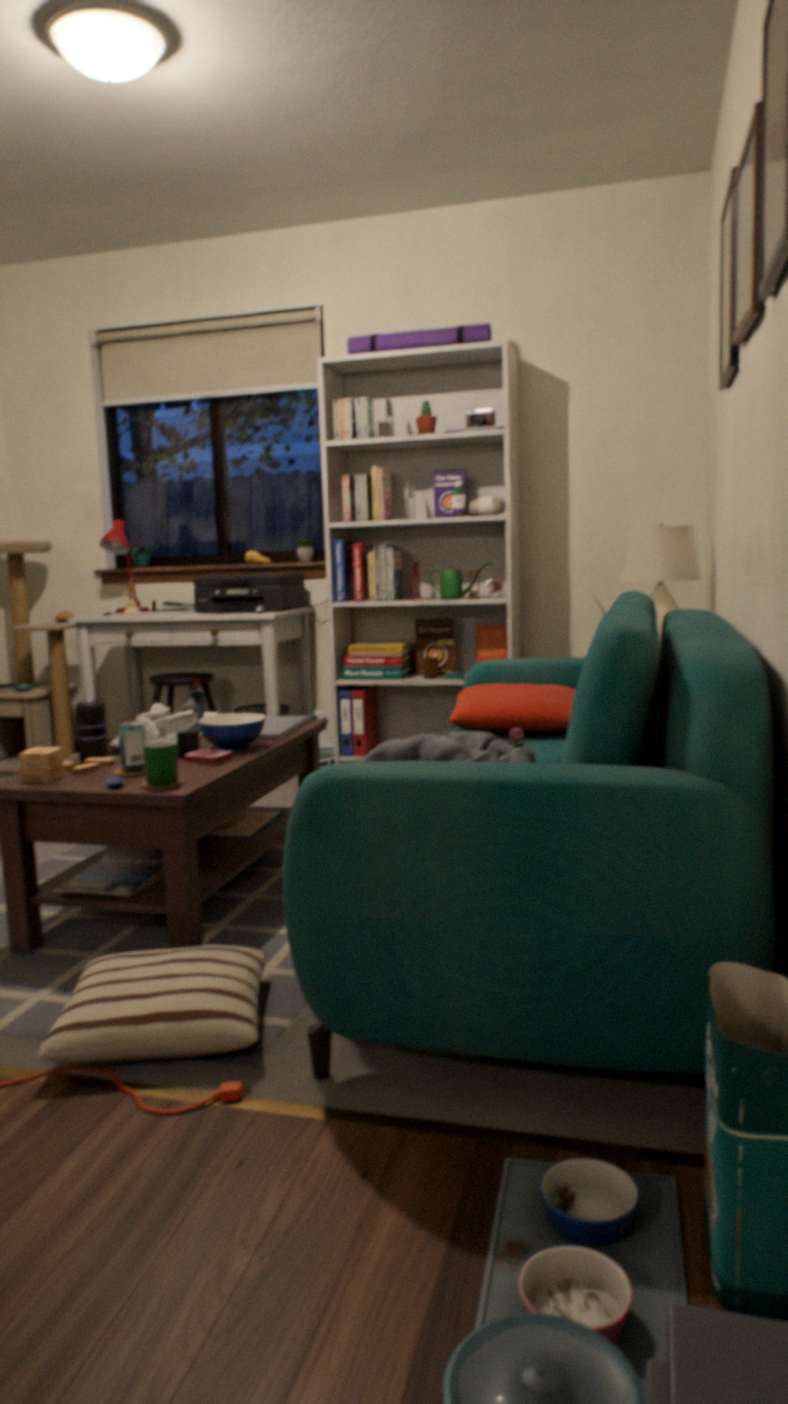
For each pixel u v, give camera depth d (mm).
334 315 4263
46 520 4798
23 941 2382
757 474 2100
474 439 3999
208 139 3346
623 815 1506
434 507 4141
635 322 3937
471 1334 1027
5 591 4815
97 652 4832
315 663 4529
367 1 2550
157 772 2235
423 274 4134
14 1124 1660
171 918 2258
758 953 1504
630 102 3178
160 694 4348
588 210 3922
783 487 1691
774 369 1822
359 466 4300
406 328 4187
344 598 4140
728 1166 1166
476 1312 1213
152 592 4701
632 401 3985
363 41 2746
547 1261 1247
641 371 3959
